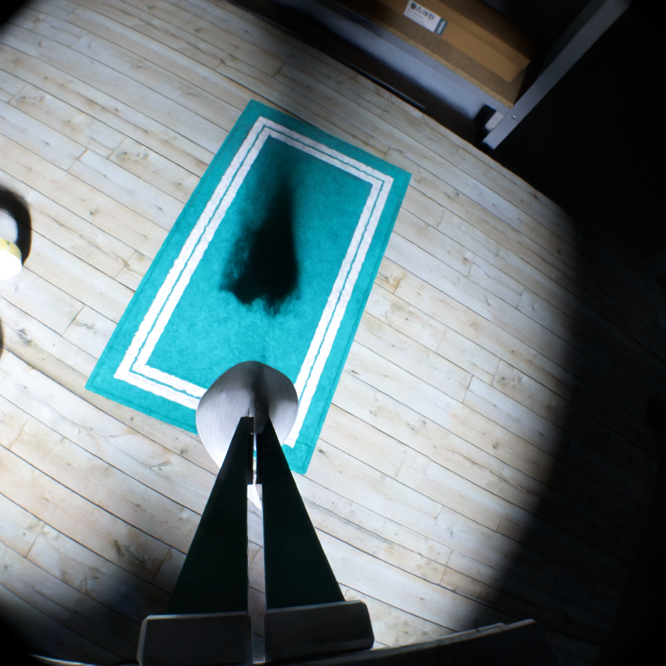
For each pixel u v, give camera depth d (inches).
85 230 22.29
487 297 27.98
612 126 91.15
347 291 25.32
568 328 29.18
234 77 27.57
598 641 23.49
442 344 26.14
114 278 22.06
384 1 31.96
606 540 25.56
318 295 24.76
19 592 16.81
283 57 29.15
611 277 31.84
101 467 19.50
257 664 3.12
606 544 25.48
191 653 3.05
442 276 27.49
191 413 21.22
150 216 23.48
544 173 79.10
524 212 31.02
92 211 22.67
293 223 25.59
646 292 32.63
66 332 20.69
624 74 101.32
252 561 20.14
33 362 19.87
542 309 28.98
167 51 26.82
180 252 23.29
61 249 21.68
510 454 25.35
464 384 25.79
